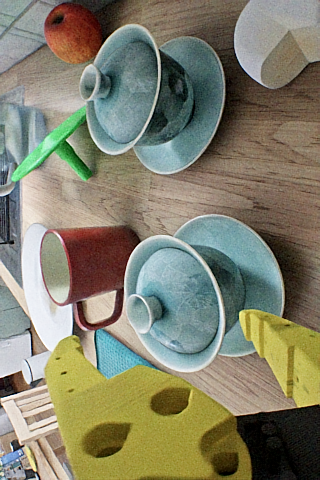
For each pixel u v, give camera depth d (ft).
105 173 1.178
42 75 1.579
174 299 0.551
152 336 0.691
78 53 1.024
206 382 0.883
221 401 0.843
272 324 0.281
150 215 0.993
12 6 1.022
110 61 0.619
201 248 0.624
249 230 0.642
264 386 0.725
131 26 0.588
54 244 1.017
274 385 0.702
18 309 11.716
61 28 0.938
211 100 0.713
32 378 8.889
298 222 0.617
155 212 0.971
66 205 1.496
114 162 1.120
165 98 0.606
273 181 0.650
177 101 0.635
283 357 0.243
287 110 0.601
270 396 0.713
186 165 0.752
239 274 0.625
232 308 0.570
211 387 0.869
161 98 0.596
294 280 0.639
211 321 0.538
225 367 0.819
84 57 1.055
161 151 0.870
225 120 0.724
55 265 1.047
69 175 1.430
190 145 0.785
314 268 0.601
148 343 0.684
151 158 0.886
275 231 0.661
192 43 0.700
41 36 1.380
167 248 0.621
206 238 0.778
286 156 0.618
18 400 5.699
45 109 1.582
